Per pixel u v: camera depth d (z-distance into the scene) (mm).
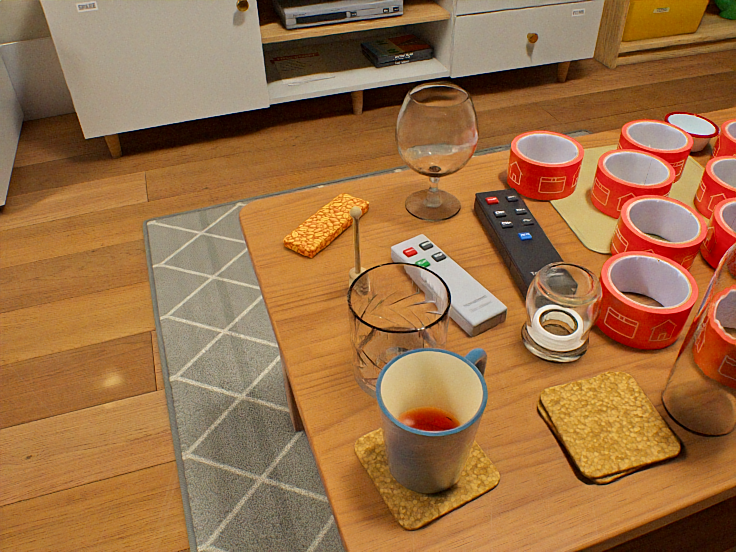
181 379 1152
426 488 487
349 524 484
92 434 1068
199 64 1635
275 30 1717
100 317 1286
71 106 1992
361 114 1951
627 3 2045
